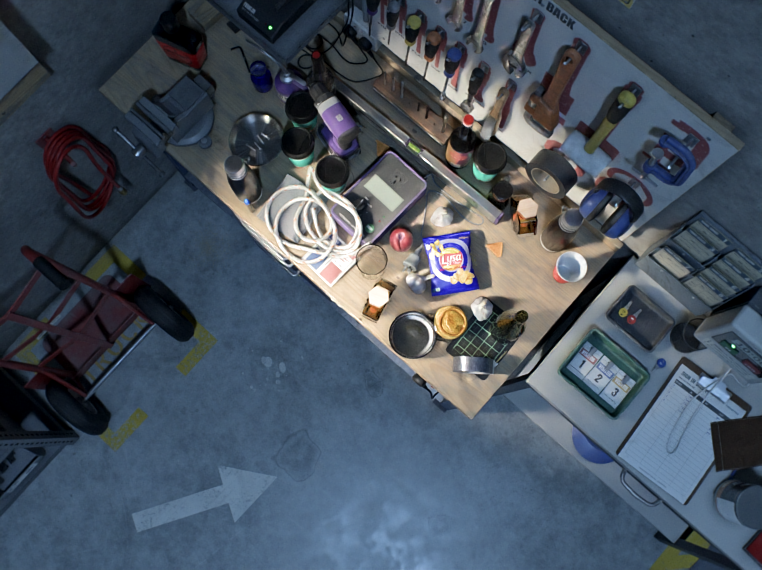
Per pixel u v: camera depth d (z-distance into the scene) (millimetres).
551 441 2960
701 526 2020
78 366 2994
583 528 2905
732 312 1791
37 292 2888
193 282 3059
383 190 2132
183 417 2969
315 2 2042
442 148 2215
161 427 2962
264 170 2202
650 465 2044
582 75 1529
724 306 1901
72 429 2959
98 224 2907
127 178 2839
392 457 2948
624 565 2882
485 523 2907
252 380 2995
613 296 2125
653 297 2125
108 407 2974
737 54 1215
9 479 2824
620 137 1615
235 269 3069
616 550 2891
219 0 2042
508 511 2915
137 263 3071
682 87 1390
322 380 2996
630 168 1690
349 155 2172
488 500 2922
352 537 2897
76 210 2446
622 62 1395
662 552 2890
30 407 2873
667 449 2046
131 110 2073
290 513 2911
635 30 1357
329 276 2146
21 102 1994
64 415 2718
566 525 2907
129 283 2806
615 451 2054
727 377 2088
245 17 2002
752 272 1713
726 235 1676
